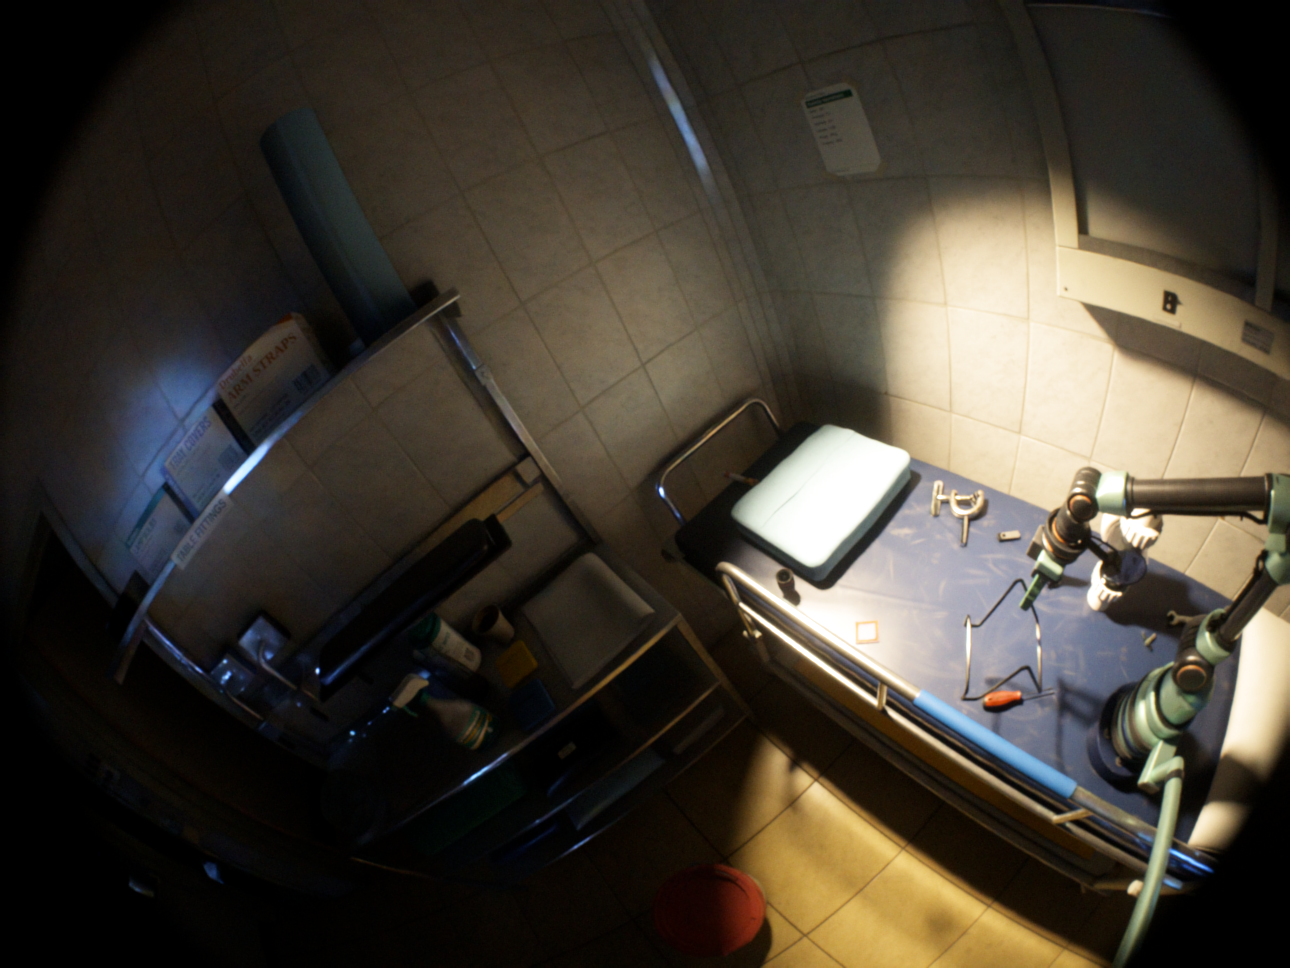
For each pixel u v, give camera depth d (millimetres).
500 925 897
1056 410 659
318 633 794
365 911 896
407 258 720
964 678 574
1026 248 528
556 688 857
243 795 815
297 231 556
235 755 951
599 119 818
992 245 588
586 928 869
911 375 984
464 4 505
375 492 828
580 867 1095
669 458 1269
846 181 761
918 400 1013
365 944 712
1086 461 636
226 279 488
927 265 748
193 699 912
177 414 486
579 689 836
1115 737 275
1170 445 409
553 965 733
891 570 817
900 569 809
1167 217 207
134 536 341
